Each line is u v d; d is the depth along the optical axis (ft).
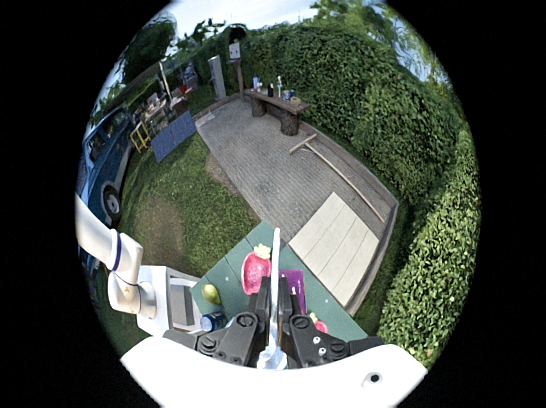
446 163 1.475
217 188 4.618
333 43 2.703
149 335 1.790
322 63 4.009
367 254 3.357
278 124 6.508
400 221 3.894
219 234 3.850
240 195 4.482
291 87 6.017
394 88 2.305
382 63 1.976
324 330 1.180
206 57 9.674
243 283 1.435
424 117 1.894
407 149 3.344
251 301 0.243
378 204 4.255
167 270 1.602
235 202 4.359
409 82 1.759
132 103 9.626
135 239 3.537
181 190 4.636
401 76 1.801
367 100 3.780
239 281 1.621
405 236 3.311
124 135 5.228
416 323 1.025
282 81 6.477
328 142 5.438
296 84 5.630
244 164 5.137
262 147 5.597
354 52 2.497
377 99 3.122
